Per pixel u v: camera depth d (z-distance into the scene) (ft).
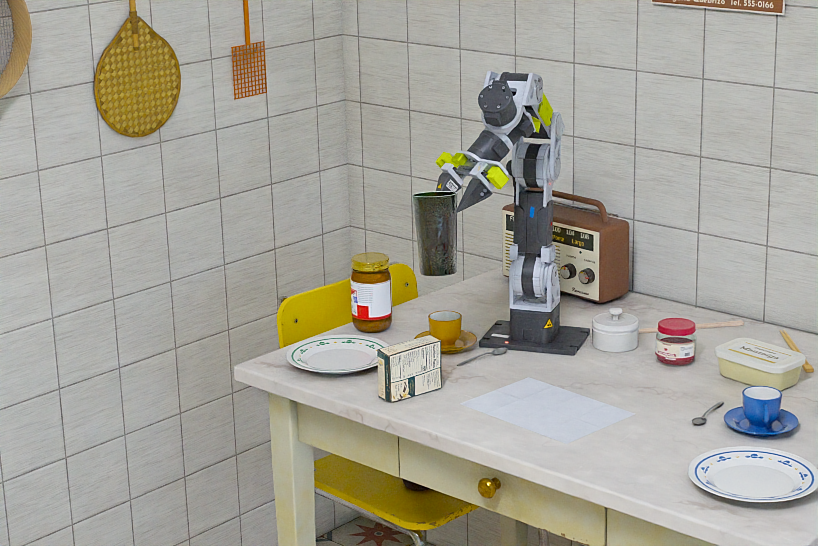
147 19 10.513
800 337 9.596
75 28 10.106
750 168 9.779
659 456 8.001
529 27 10.674
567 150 10.704
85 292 10.547
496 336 9.655
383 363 8.715
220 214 11.305
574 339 9.570
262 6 11.239
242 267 11.558
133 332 10.914
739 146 9.794
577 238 10.201
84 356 10.639
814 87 9.357
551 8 10.513
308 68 11.682
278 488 9.593
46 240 10.240
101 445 10.889
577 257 10.241
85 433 10.767
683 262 10.282
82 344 10.609
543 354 9.427
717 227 10.043
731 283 10.071
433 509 9.743
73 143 10.256
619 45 10.217
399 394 8.763
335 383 9.065
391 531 12.777
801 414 8.470
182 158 10.952
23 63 9.677
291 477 9.481
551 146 9.242
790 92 9.471
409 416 8.575
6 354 10.173
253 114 11.363
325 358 9.408
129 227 10.720
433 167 11.572
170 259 11.039
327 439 9.265
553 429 8.357
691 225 10.172
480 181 8.501
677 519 7.396
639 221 10.440
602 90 10.391
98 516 10.986
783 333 9.619
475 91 11.129
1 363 10.158
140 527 11.290
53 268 10.321
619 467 7.888
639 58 10.137
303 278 12.047
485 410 8.626
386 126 11.795
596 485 7.700
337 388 8.991
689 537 7.626
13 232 10.042
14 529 10.476
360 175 12.105
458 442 8.256
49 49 9.991
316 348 9.526
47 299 10.331
